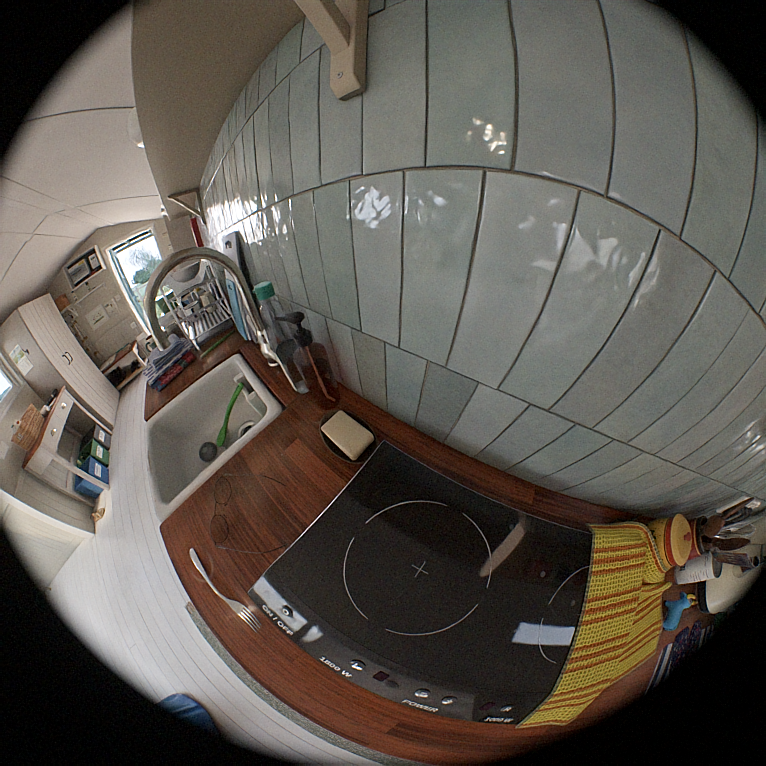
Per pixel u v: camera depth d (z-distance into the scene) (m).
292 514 0.208
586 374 0.115
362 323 0.260
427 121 0.083
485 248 0.122
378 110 0.087
